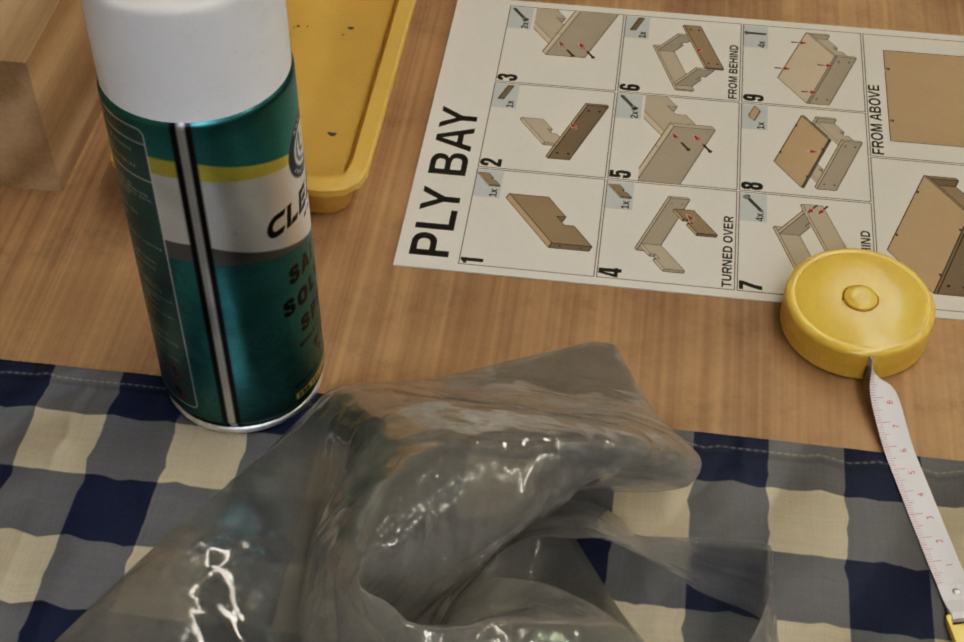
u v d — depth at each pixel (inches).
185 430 21.66
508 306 23.36
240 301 19.59
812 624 19.45
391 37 26.45
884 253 24.09
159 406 21.97
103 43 16.99
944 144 25.90
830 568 20.03
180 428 21.69
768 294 23.48
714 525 20.51
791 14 28.51
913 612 19.56
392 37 26.45
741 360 22.58
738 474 21.09
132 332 23.01
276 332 20.30
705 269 23.86
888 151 25.78
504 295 23.52
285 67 17.93
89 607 19.66
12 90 23.61
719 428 21.69
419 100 26.79
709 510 20.68
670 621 19.49
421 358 22.63
